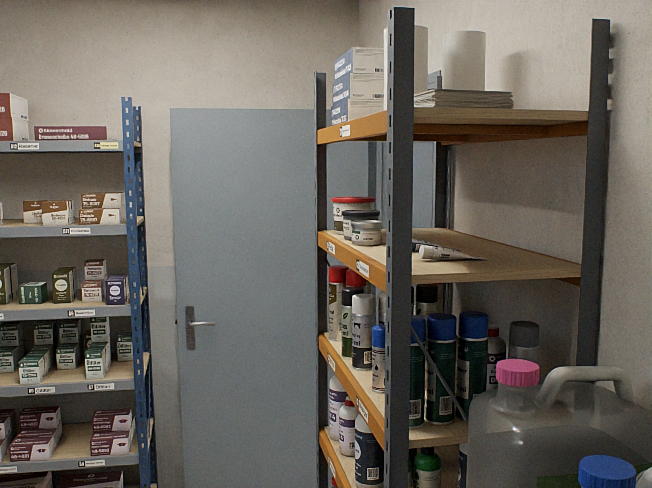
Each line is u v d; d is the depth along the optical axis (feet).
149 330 10.508
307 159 10.121
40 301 9.183
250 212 10.069
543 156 5.013
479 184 6.207
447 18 6.857
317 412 6.905
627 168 4.007
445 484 5.724
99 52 9.940
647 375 3.872
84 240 10.276
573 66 4.555
